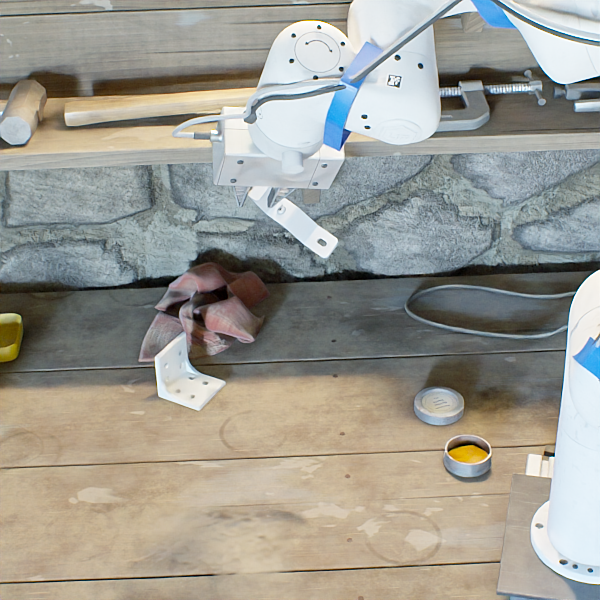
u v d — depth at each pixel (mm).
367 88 1118
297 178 1292
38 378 1697
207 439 1590
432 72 1143
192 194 1812
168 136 1588
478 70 1689
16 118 1555
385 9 1147
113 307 1827
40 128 1613
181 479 1532
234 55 1665
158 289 1862
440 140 1572
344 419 1617
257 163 1256
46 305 1835
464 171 1812
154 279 1898
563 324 1772
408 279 1871
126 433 1603
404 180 1820
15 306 1834
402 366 1703
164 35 1647
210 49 1660
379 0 1152
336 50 1123
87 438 1596
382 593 1378
